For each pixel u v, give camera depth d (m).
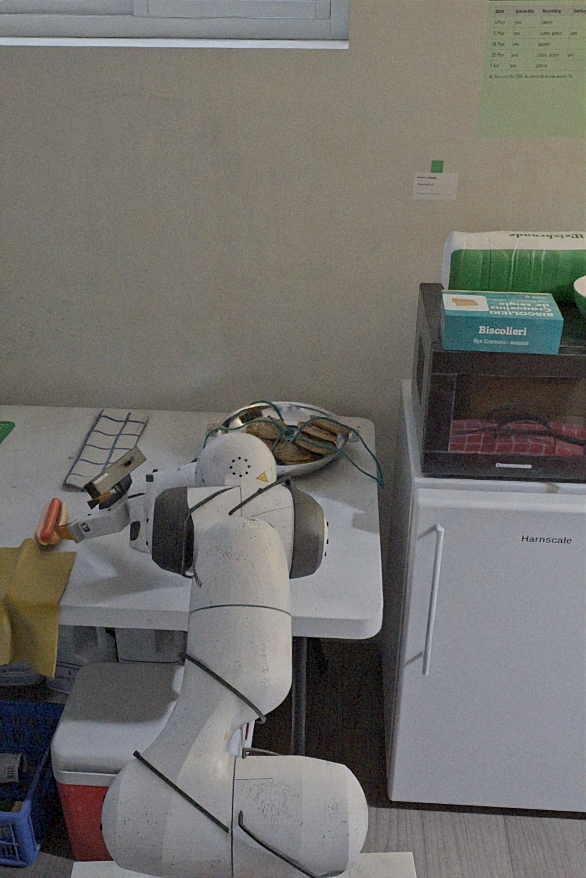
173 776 0.809
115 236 1.890
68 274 1.940
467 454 1.545
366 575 1.495
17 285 1.961
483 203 1.804
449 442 1.537
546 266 1.588
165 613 1.418
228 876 0.808
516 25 1.639
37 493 1.717
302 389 2.040
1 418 1.993
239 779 0.815
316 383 2.030
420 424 1.622
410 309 1.927
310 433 1.767
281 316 1.955
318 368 2.011
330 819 0.797
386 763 1.989
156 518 1.004
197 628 0.885
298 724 1.648
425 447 1.544
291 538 1.009
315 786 0.812
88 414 2.012
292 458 1.778
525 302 1.475
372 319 1.944
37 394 2.093
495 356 1.451
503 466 1.552
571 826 1.904
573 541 1.543
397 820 1.915
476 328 1.427
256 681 0.848
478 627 1.653
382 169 1.784
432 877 1.797
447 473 1.567
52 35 1.888
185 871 0.799
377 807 1.944
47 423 1.973
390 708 1.925
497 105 1.710
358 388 2.029
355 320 1.948
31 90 1.755
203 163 1.802
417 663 1.707
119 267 1.924
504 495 1.542
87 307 1.975
